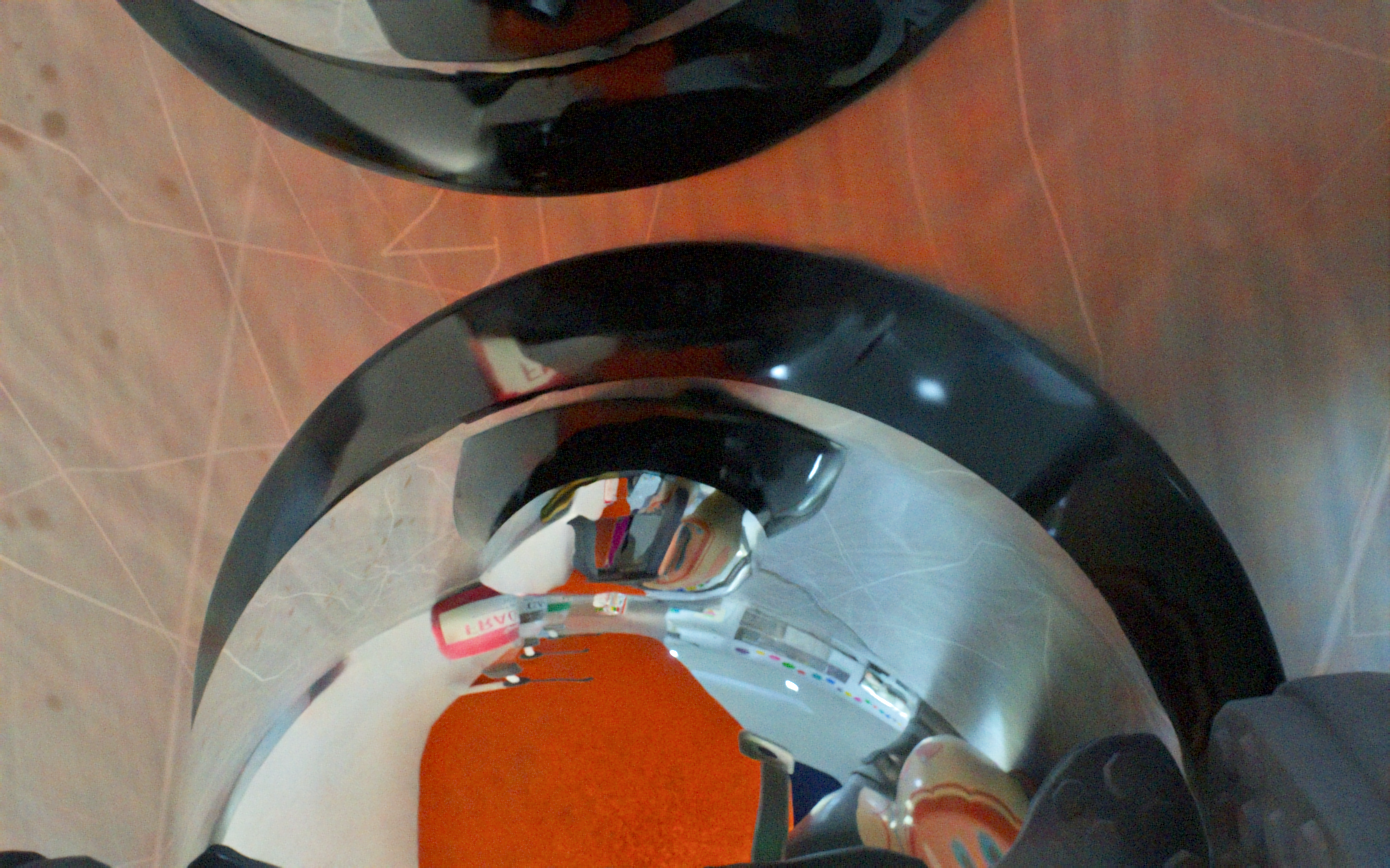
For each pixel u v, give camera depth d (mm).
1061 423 103
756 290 105
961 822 77
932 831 76
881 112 108
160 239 120
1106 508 102
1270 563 108
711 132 104
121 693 127
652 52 99
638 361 104
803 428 91
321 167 116
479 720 79
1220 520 108
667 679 77
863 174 109
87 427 124
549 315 108
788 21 99
